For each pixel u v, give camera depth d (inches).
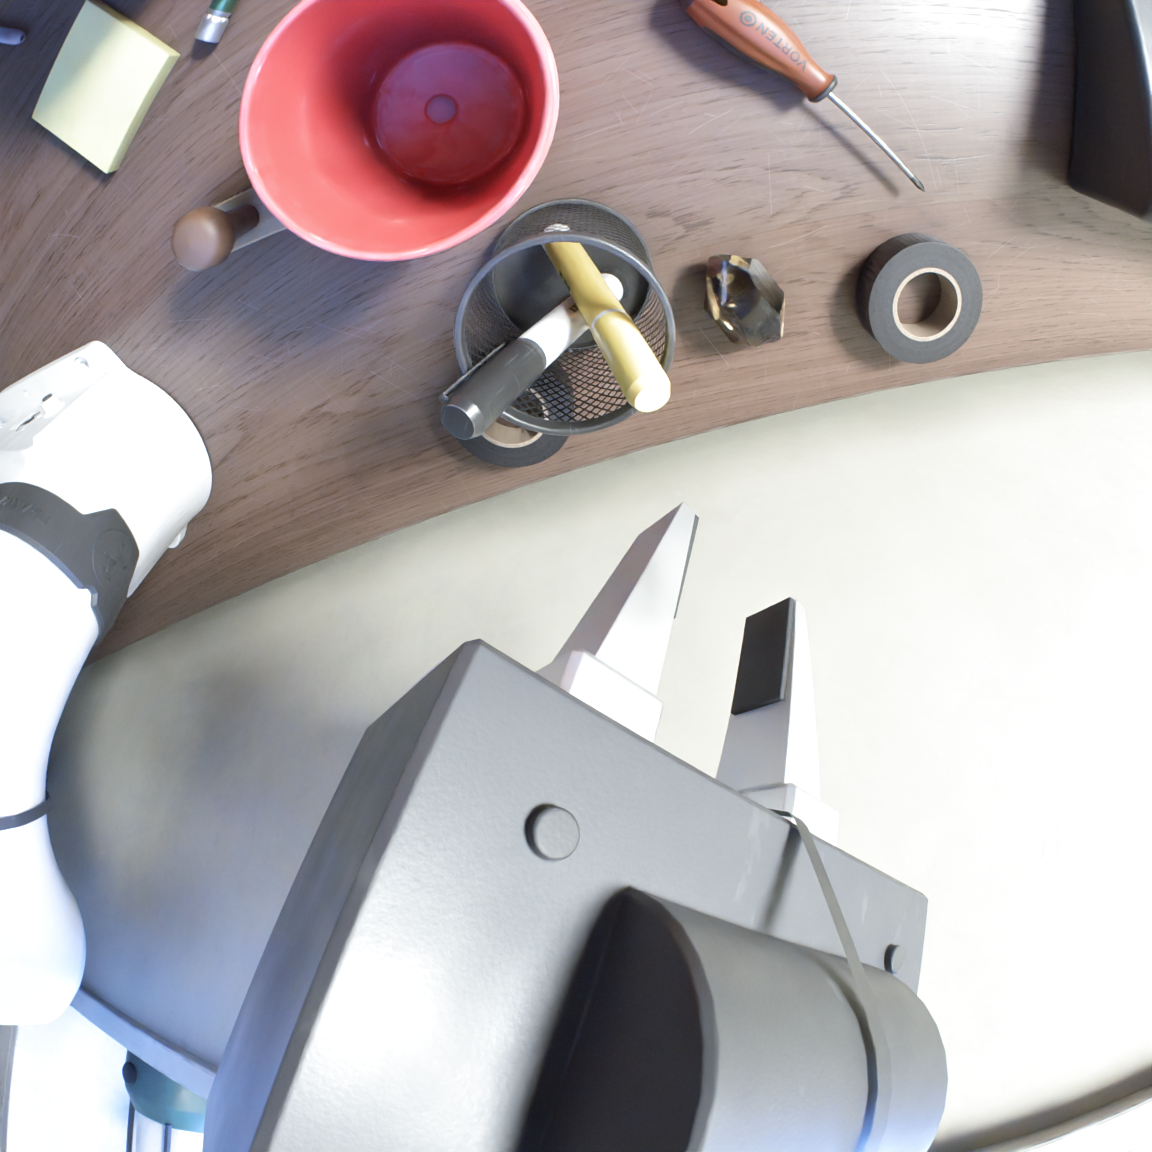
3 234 6.37
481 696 2.36
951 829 6.16
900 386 11.03
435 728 2.21
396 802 2.02
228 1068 2.23
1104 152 4.70
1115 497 7.59
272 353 10.62
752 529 10.81
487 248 9.15
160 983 9.11
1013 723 6.54
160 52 4.50
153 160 6.48
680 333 10.57
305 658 14.13
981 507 8.89
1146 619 6.18
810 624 9.01
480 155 7.44
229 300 9.43
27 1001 5.62
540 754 2.41
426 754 2.14
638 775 2.67
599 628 4.17
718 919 2.52
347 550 16.80
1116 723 5.69
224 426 12.06
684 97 6.70
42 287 7.88
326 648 13.99
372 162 7.03
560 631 11.11
